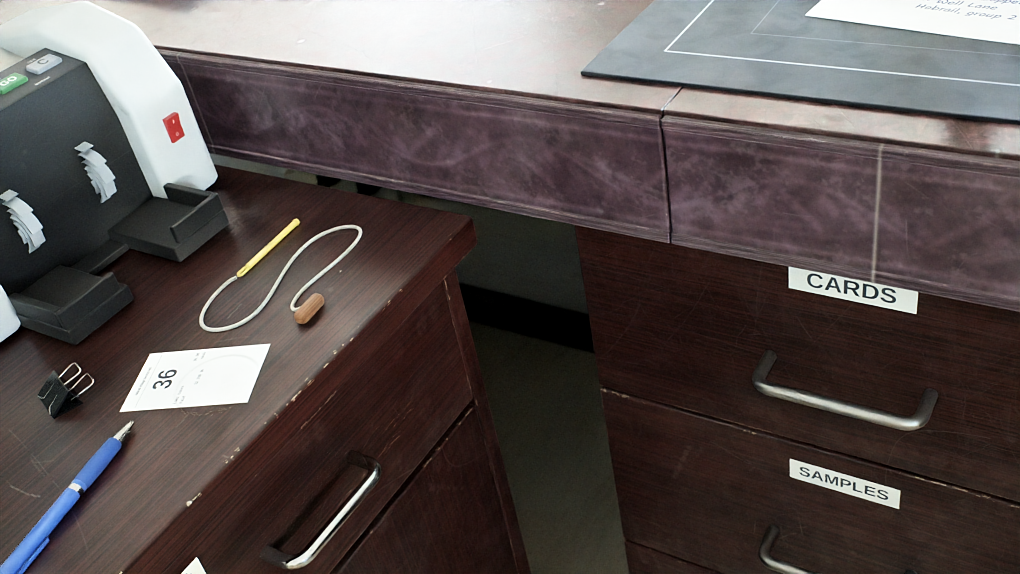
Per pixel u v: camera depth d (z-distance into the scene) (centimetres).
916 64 65.7
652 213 72.1
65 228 81.4
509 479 159.6
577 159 72.7
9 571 57.8
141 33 84.1
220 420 66.3
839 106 63.7
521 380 177.3
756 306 77.7
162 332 75.1
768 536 91.3
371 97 79.8
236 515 67.6
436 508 89.0
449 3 87.5
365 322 72.3
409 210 83.1
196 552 65.1
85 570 58.0
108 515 61.1
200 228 82.6
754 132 63.7
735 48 71.6
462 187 80.6
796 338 77.6
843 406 73.9
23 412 70.2
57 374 70.8
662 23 76.8
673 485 96.2
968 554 81.9
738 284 77.3
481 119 75.1
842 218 64.3
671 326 83.7
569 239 166.9
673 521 99.6
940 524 81.5
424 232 80.2
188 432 65.9
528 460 162.2
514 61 76.3
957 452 76.2
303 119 85.6
